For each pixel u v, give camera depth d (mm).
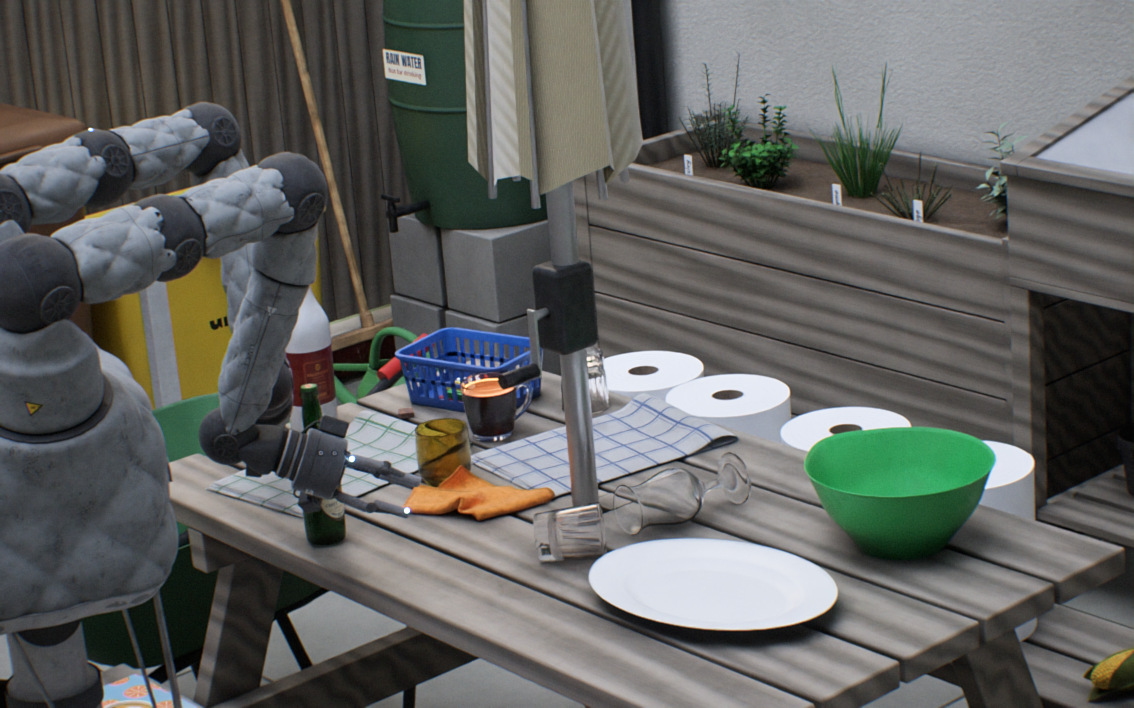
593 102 3249
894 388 5167
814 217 5215
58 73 6117
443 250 6180
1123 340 5140
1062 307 4986
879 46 5558
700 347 5606
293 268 3159
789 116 5837
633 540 3412
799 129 5823
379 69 6744
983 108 5372
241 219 3048
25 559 3002
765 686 2959
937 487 3379
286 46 6537
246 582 3778
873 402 5226
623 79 3305
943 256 4962
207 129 3443
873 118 5631
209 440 3249
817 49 5708
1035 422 4763
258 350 3204
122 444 3008
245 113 6494
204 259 5889
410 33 5977
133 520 3037
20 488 2965
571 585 3286
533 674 3095
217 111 3462
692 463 3674
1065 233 4564
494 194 3362
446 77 5960
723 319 5521
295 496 3368
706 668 3018
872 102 5620
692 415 3811
